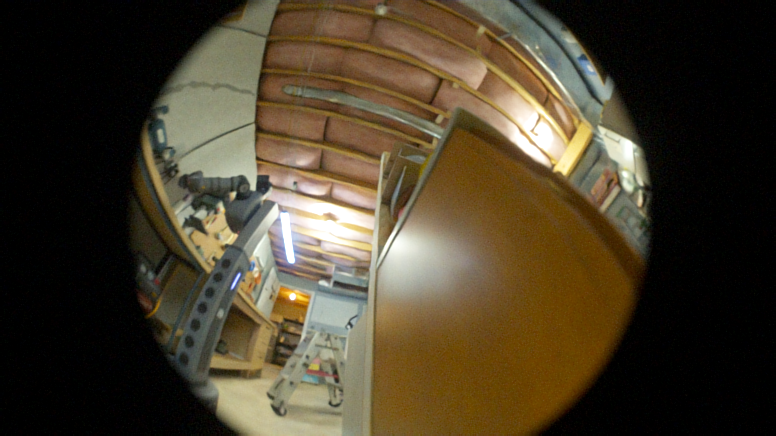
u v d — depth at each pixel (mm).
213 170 1027
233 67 683
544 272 94
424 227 342
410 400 175
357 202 2339
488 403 78
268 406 537
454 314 181
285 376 842
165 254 551
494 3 492
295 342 4382
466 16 750
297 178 2066
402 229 480
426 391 158
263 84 1237
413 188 973
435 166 362
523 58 971
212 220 1143
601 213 66
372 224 2682
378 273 615
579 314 54
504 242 145
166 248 563
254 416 327
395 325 335
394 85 1390
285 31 841
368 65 1237
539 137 1529
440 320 202
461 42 1044
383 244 762
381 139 1834
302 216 2461
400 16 889
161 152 313
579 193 88
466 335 149
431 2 734
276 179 2010
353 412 390
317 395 1279
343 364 1076
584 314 51
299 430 372
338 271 3179
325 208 2522
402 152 1158
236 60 660
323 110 1536
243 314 1481
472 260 184
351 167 2050
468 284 178
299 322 4659
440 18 856
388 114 1576
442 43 1023
